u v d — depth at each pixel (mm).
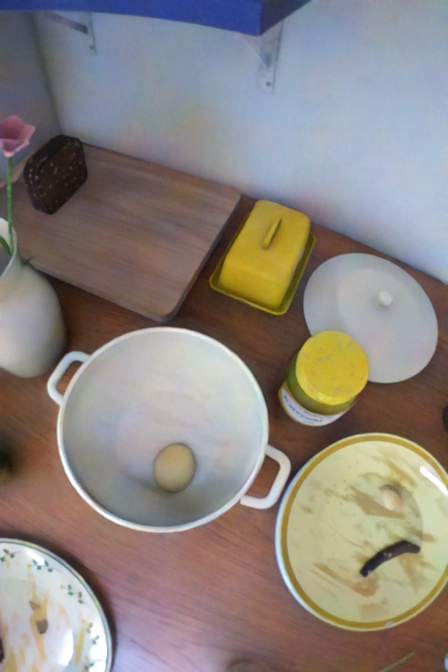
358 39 330
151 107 537
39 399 428
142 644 319
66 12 427
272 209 491
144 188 554
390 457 390
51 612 321
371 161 456
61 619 319
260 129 494
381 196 493
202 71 449
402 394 451
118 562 356
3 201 538
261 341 474
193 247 507
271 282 448
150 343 404
